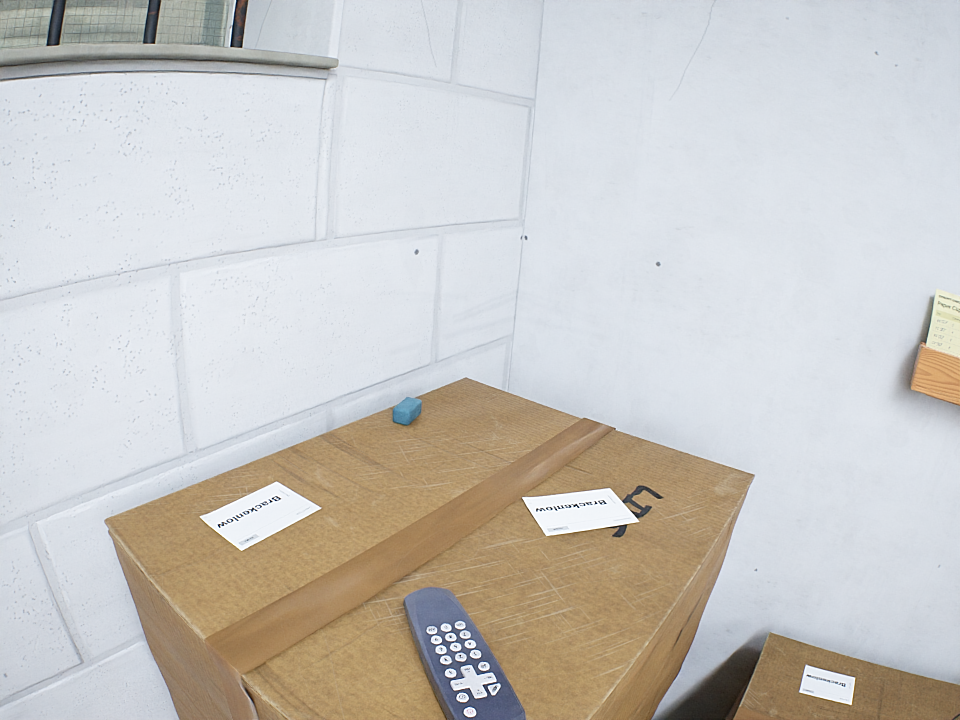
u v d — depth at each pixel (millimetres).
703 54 855
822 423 888
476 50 877
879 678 779
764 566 995
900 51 661
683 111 904
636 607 488
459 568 531
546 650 436
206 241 605
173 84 509
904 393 793
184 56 490
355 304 825
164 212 551
